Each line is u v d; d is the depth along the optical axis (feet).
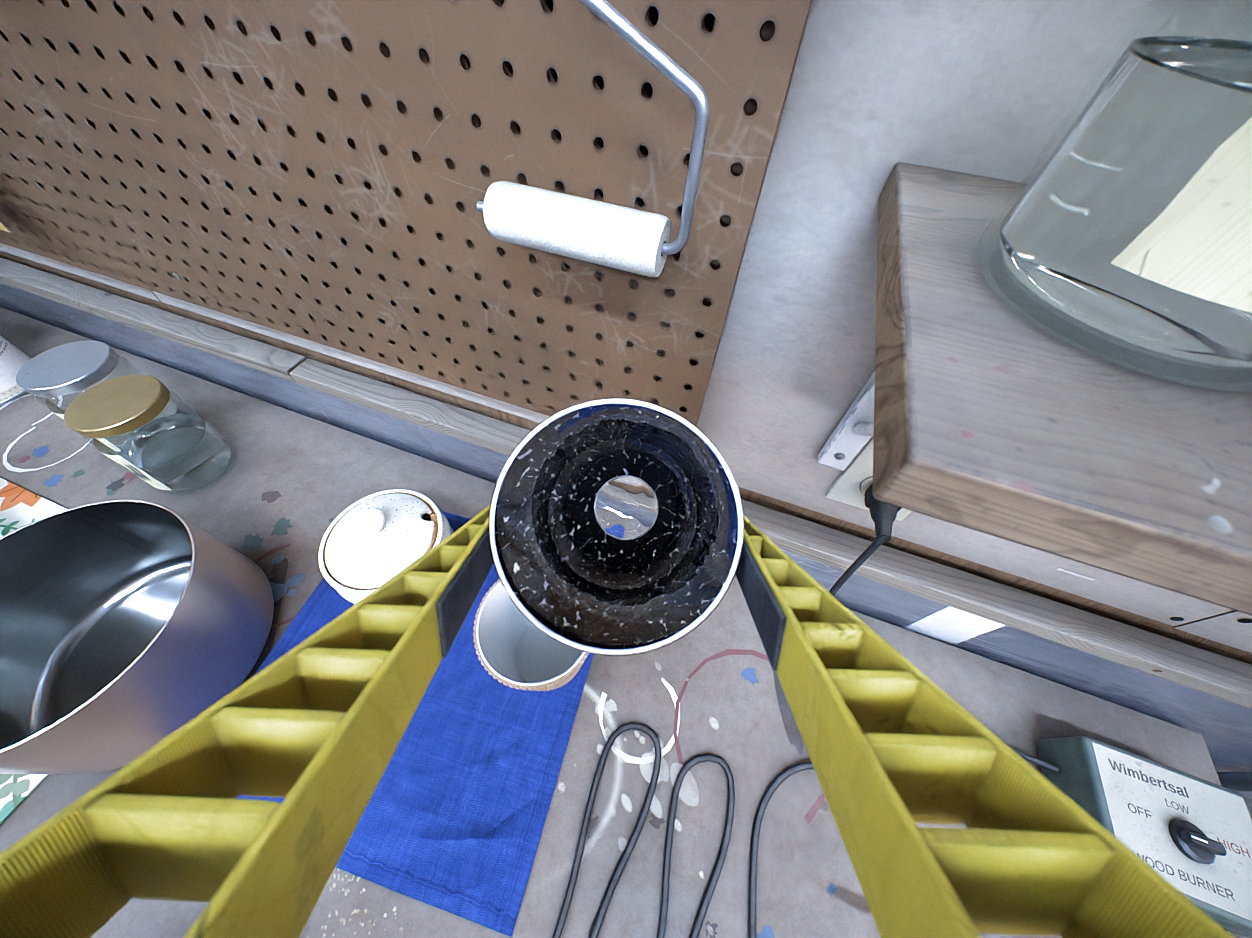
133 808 0.170
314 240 1.200
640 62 0.657
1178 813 1.122
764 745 1.341
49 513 1.702
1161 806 1.130
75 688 1.342
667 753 1.319
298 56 0.834
